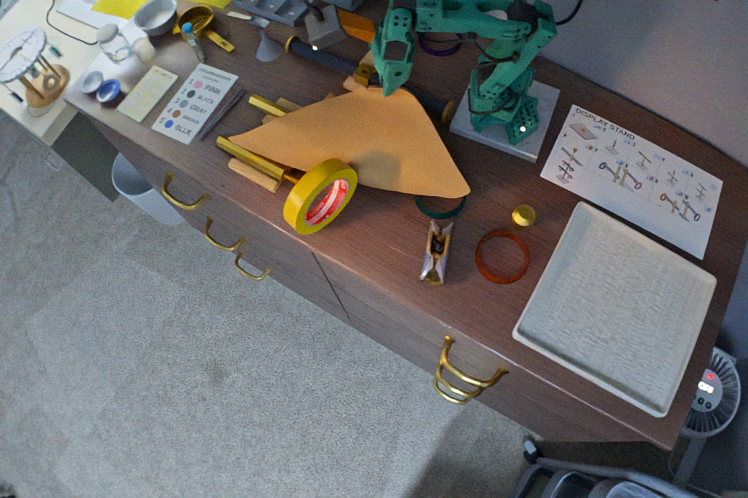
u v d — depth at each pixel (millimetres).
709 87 674
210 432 1451
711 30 591
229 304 1585
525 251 719
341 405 1456
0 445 1461
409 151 705
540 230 728
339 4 876
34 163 1851
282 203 773
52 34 1081
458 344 808
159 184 1166
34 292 1651
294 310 1564
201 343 1548
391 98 721
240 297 1590
